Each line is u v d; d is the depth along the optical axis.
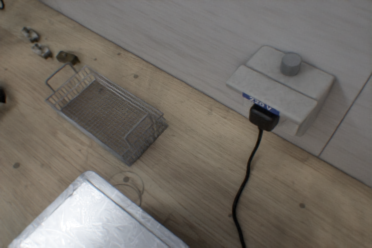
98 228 0.357
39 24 0.860
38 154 0.674
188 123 0.666
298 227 0.547
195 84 0.694
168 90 0.710
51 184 0.639
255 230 0.553
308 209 0.558
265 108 0.402
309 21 0.365
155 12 0.562
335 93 0.433
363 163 0.524
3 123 0.722
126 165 0.638
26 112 0.729
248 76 0.413
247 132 0.640
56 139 0.686
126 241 0.347
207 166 0.617
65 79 0.760
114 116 0.695
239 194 0.579
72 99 0.726
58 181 0.640
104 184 0.386
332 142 0.533
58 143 0.681
